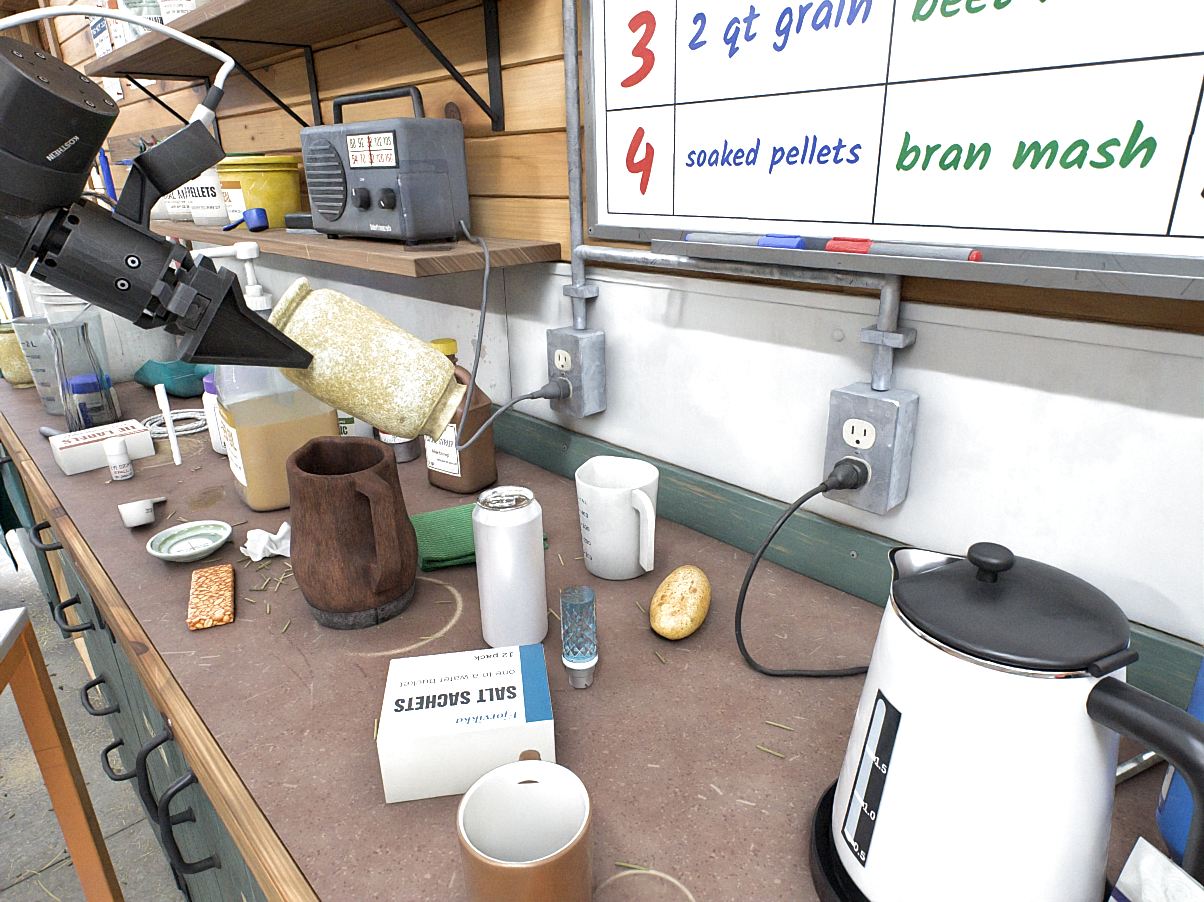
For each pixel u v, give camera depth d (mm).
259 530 967
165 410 1227
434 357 552
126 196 468
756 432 893
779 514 880
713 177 834
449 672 627
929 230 679
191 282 435
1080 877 407
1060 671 372
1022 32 589
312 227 1290
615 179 942
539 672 624
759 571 889
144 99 2291
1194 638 617
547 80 1003
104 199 2344
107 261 450
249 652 761
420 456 1271
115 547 984
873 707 447
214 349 476
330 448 826
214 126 1905
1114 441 623
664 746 625
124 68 1688
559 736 639
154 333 1799
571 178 976
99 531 1029
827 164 733
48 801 1756
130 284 460
